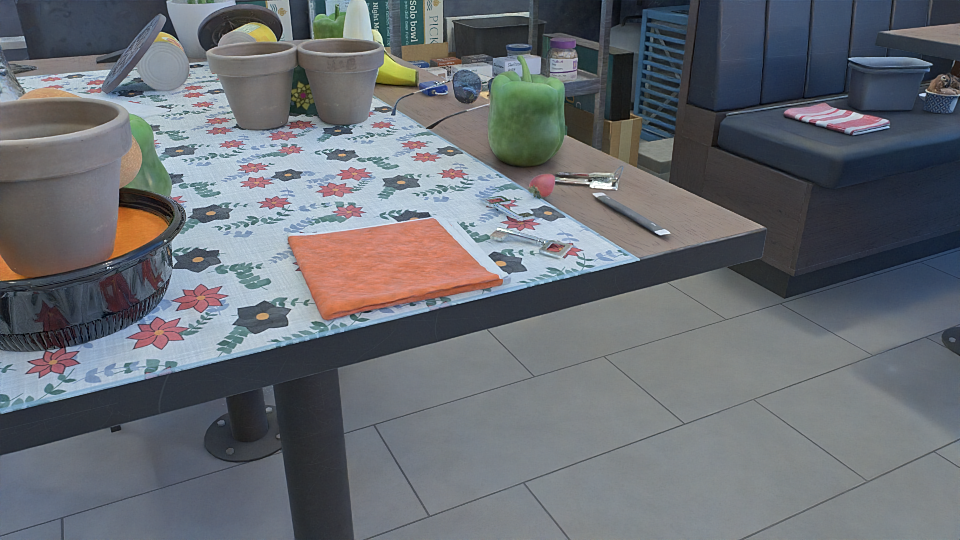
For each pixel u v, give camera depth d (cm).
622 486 147.6
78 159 45.2
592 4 421.2
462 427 164.0
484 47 353.2
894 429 163.6
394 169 84.3
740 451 157.0
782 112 226.2
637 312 209.8
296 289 58.4
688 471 151.5
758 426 164.5
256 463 153.4
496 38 354.0
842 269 224.3
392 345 55.8
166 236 52.3
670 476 150.2
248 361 50.9
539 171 84.2
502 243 66.2
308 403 85.2
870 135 204.3
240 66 92.1
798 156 200.3
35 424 46.0
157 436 161.0
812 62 236.4
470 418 166.8
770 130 209.8
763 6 221.7
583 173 81.5
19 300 47.2
